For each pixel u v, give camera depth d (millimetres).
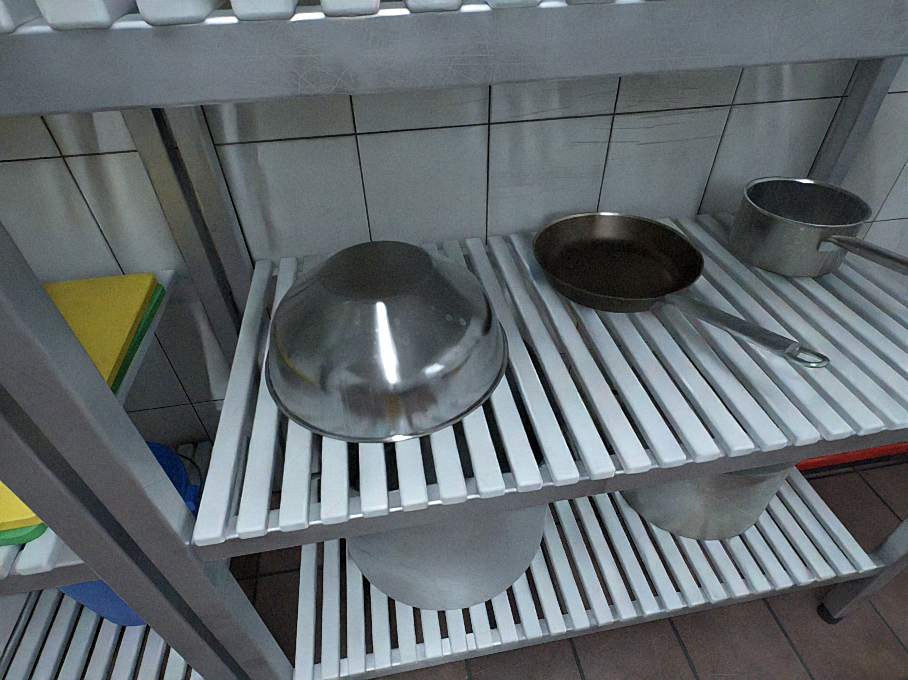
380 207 831
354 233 852
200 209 783
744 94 816
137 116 635
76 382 339
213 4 239
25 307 300
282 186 782
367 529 509
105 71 230
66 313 674
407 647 763
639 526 903
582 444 535
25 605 819
